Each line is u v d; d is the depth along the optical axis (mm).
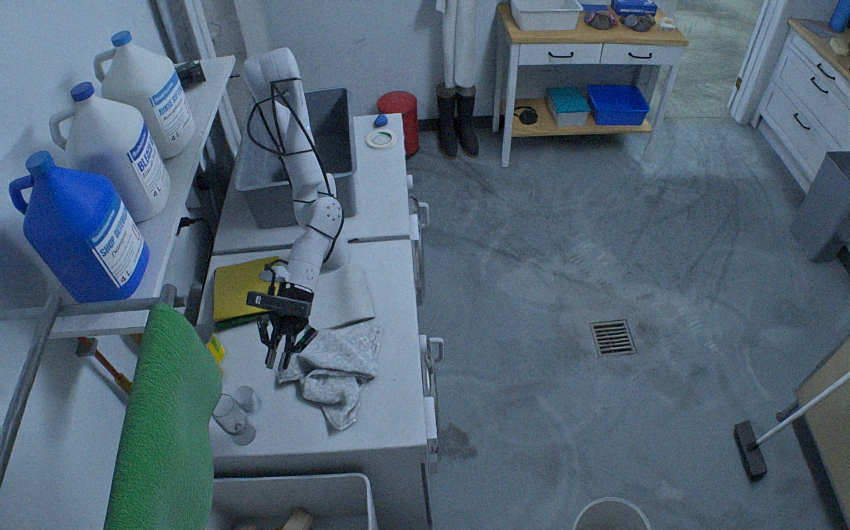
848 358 1806
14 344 852
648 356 2521
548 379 2462
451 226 3072
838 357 1865
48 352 954
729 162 3436
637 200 3193
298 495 1409
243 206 1825
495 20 3033
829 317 2623
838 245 2745
